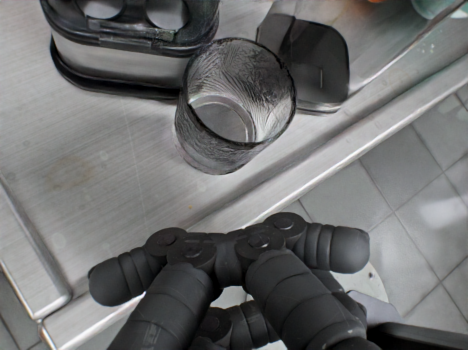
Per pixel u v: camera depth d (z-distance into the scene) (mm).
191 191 336
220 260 129
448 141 1568
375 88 423
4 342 981
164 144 340
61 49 296
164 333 104
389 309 1133
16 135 308
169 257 130
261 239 131
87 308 271
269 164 363
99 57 292
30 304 262
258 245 129
